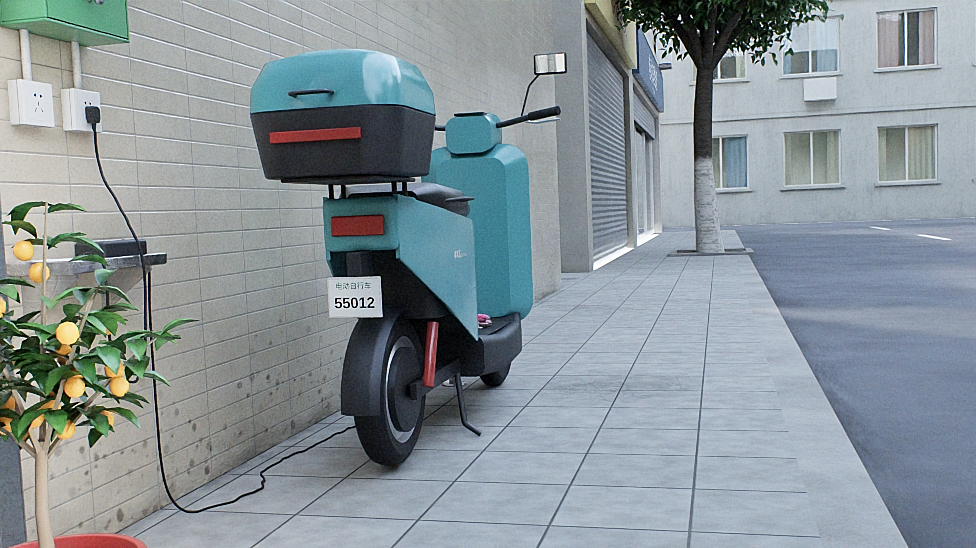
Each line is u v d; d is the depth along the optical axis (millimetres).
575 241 9762
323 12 3261
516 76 6389
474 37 5298
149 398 2225
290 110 2094
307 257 3093
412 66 2250
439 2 4639
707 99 12135
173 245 2336
